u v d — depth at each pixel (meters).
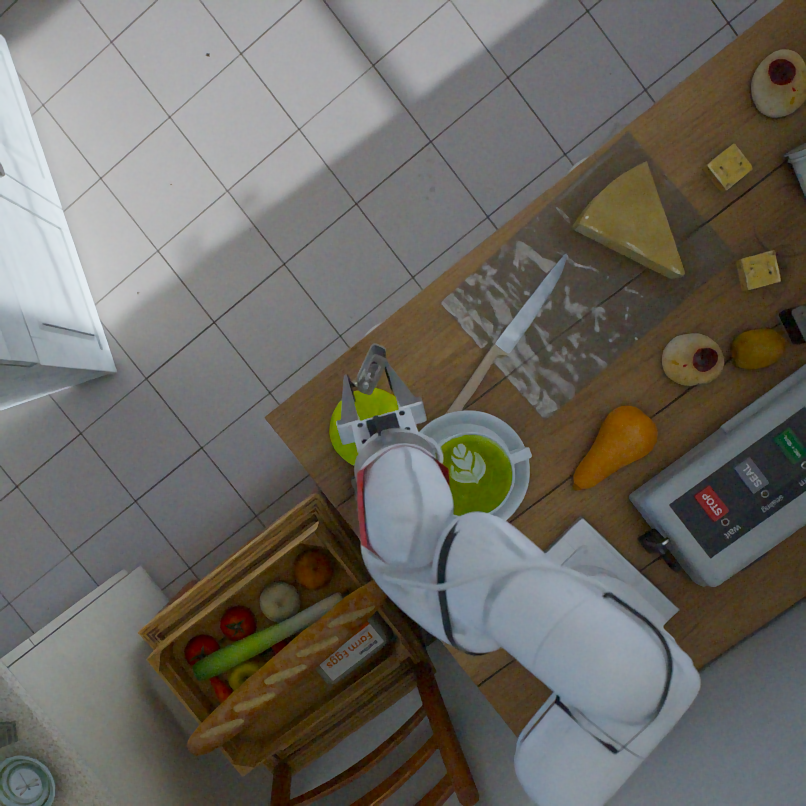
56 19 1.985
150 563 2.150
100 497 2.136
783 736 0.956
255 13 1.948
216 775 1.712
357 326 2.027
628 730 0.706
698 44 1.883
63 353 1.731
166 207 2.024
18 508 2.157
